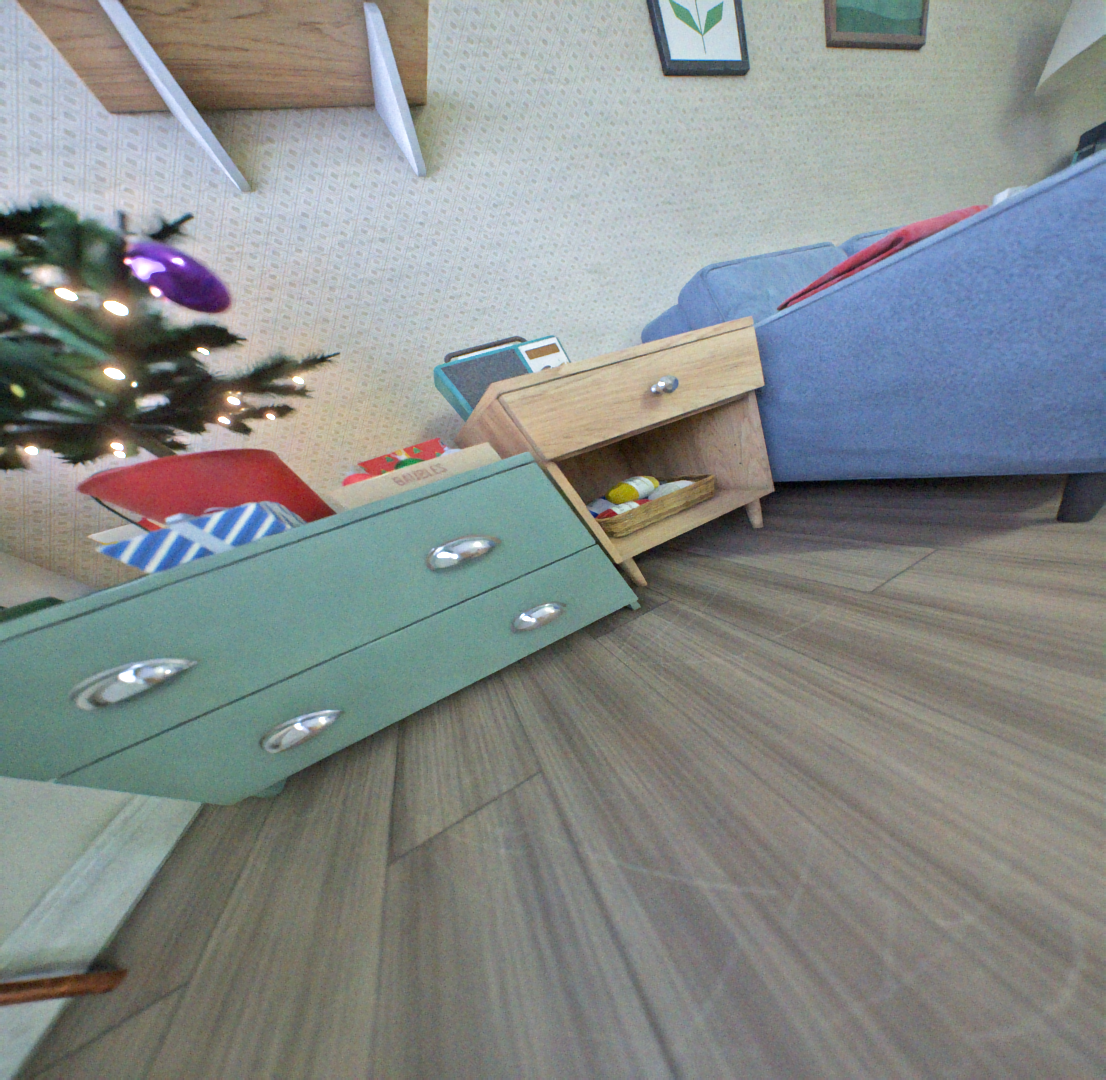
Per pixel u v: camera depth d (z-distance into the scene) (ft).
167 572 0.919
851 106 2.720
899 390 1.453
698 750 1.051
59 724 0.960
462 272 2.126
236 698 1.140
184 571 0.934
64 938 1.011
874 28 2.517
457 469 1.185
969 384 1.286
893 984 0.568
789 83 2.456
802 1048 0.540
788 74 2.428
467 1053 0.639
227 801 1.292
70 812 1.246
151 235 0.913
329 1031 0.724
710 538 2.571
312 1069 0.681
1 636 0.835
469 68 1.776
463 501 1.180
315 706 1.277
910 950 0.594
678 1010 0.611
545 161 2.066
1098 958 0.534
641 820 0.918
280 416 1.789
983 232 1.018
